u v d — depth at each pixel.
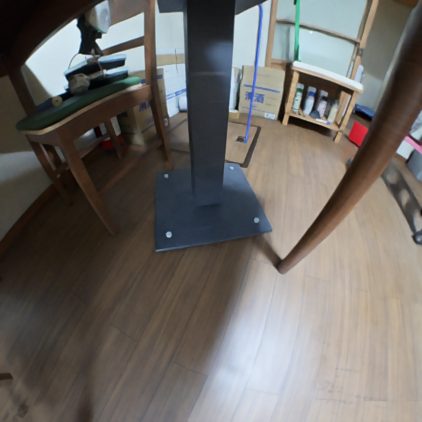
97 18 0.199
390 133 0.118
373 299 0.377
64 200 0.630
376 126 0.132
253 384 0.279
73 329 0.338
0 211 0.419
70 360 0.276
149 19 0.300
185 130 1.120
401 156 1.154
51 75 0.440
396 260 0.456
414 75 0.063
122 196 0.689
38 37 0.156
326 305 0.397
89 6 0.120
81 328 0.345
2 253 0.439
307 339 0.341
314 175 0.808
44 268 0.448
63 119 0.255
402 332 0.270
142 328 0.372
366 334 0.309
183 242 0.536
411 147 1.014
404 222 0.591
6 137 0.370
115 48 0.415
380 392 0.178
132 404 0.232
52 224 0.581
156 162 0.853
